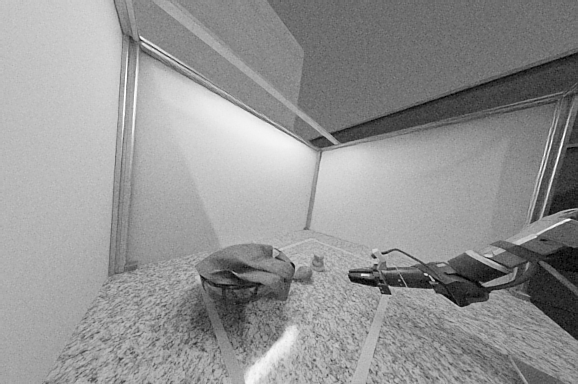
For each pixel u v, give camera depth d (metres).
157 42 0.490
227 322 0.295
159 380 0.199
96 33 0.244
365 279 0.361
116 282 0.385
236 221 0.714
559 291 1.585
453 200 0.618
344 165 1.006
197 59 0.574
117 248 0.417
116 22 0.320
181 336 0.260
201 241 0.606
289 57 0.895
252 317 0.312
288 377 0.214
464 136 0.607
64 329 0.225
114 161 0.381
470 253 0.267
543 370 0.254
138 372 0.206
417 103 3.721
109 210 0.375
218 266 0.365
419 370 0.238
